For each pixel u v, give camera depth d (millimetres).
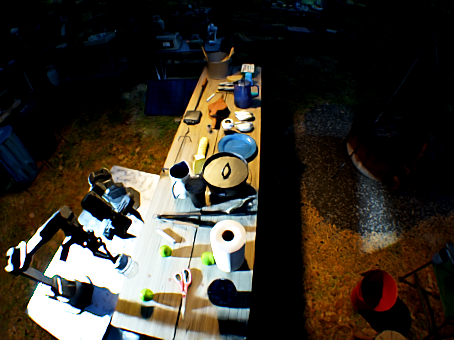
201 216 1111
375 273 1333
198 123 1589
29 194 2215
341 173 2192
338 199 1991
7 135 1832
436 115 2783
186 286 877
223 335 748
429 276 1386
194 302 841
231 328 765
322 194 2044
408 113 2120
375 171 2034
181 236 1044
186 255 980
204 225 1055
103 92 3596
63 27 3584
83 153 2612
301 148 2452
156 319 795
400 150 1759
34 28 5154
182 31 4445
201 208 1162
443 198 1850
